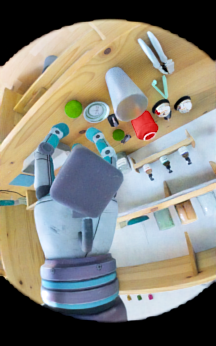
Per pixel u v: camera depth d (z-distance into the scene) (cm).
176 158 76.2
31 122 44.1
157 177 79.8
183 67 40.0
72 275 7.3
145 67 37.6
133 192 85.7
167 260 66.3
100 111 48.5
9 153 54.2
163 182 75.0
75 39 86.0
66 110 39.7
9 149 52.0
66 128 15.2
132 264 77.2
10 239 98.3
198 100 58.3
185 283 39.5
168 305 61.2
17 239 103.2
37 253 112.0
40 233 9.2
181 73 42.3
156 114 56.2
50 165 11.5
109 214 10.3
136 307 69.6
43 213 9.2
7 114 87.1
